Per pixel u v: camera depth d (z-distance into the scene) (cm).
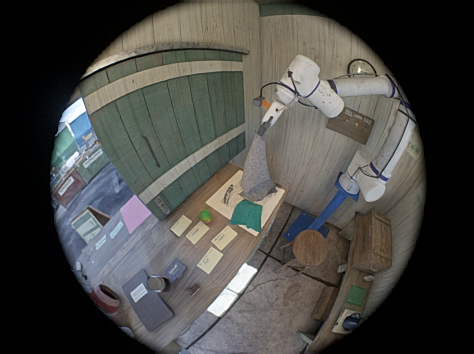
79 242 112.4
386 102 39.1
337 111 33.6
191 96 53.8
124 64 20.7
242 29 48.6
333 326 37.5
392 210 70.4
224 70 58.3
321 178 123.8
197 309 37.2
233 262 54.1
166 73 36.1
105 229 61.8
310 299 88.0
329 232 142.0
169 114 49.1
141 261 51.0
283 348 49.1
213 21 33.1
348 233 122.6
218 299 99.4
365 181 51.3
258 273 119.3
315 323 64.4
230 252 57.7
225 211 74.7
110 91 22.2
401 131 22.7
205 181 92.2
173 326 28.7
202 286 45.5
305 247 80.5
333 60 49.0
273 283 109.3
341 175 81.6
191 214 74.0
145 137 41.5
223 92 68.6
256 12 41.8
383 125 51.2
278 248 136.3
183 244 60.6
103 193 214.8
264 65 84.1
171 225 68.6
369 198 50.1
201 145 74.9
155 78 33.8
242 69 68.3
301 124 103.8
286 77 32.9
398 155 28.7
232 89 73.0
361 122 64.4
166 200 68.2
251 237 62.8
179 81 43.9
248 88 88.3
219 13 30.3
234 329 73.5
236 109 86.0
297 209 174.0
